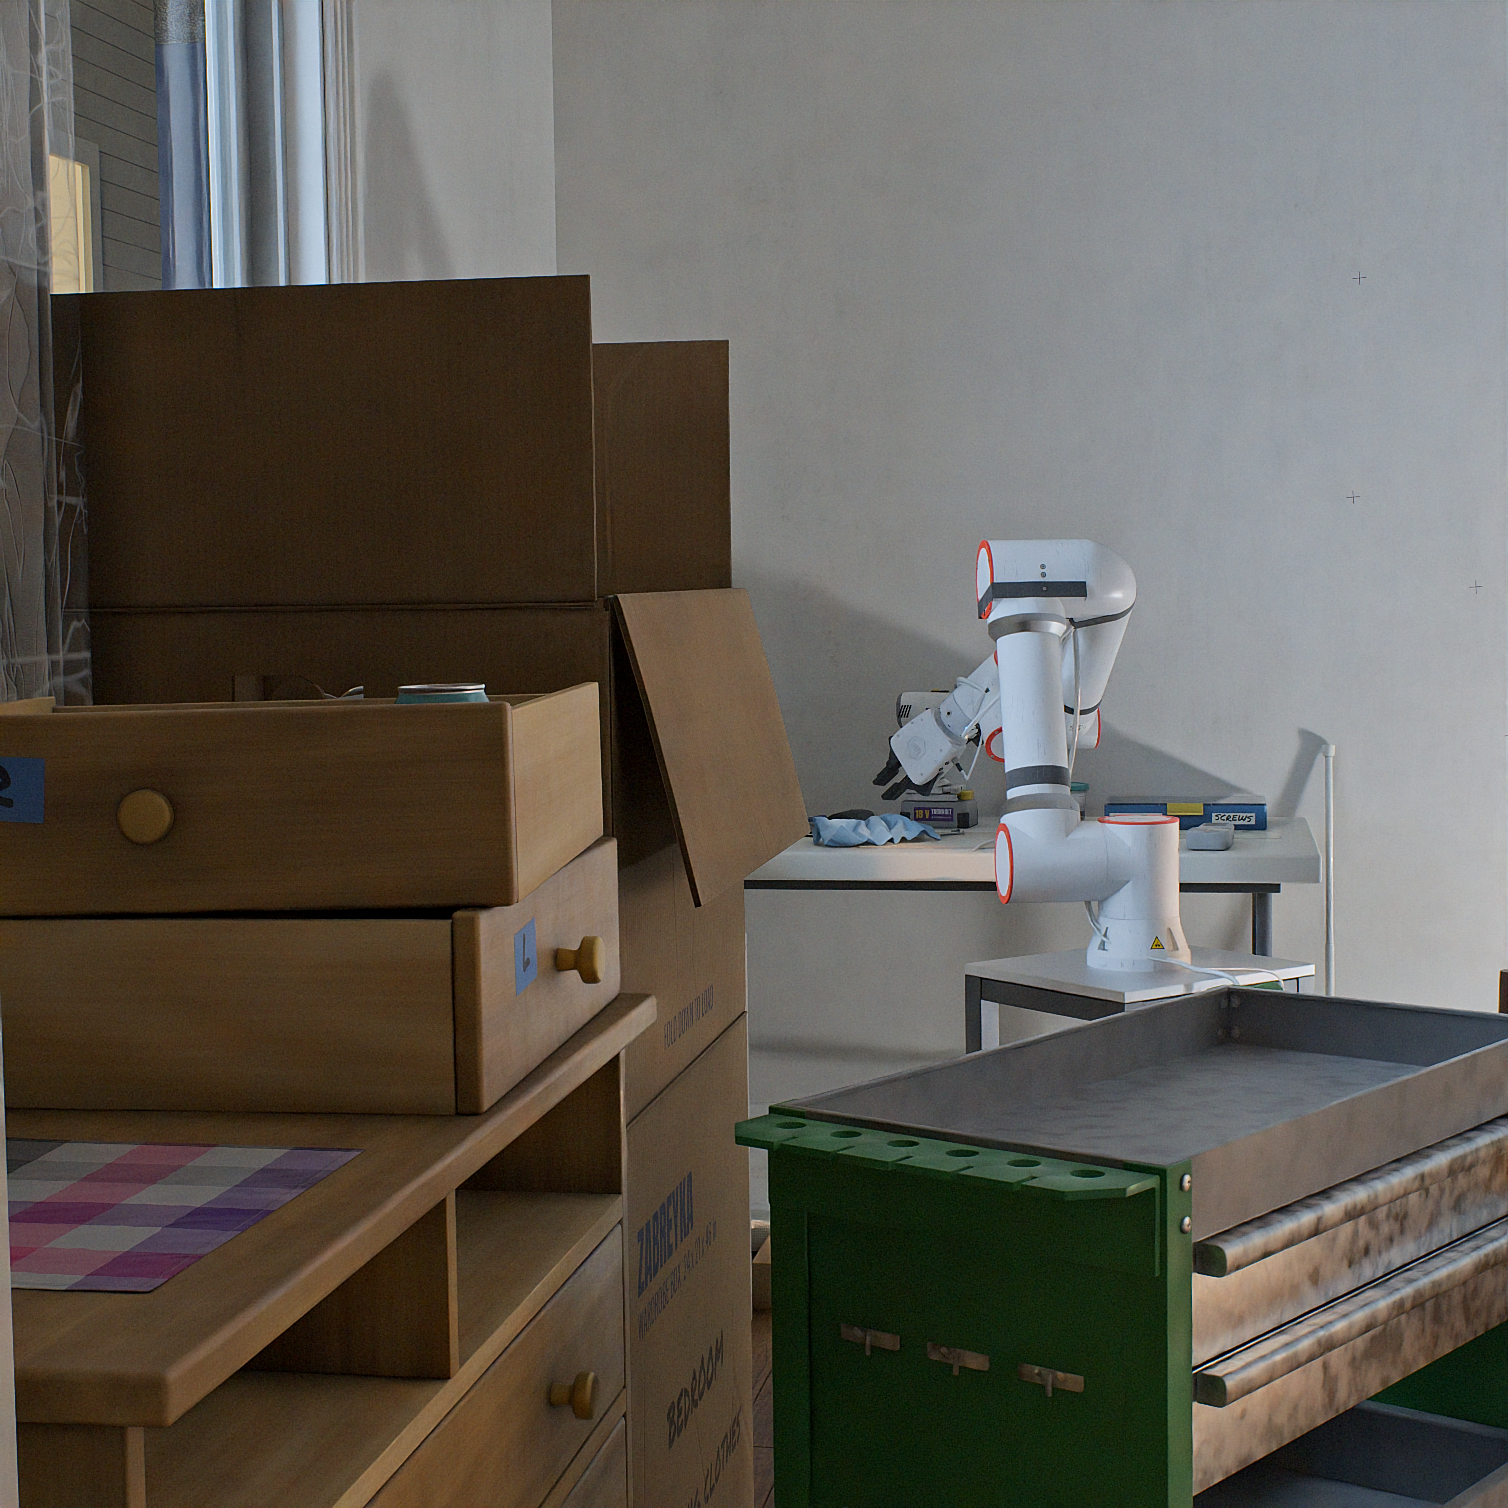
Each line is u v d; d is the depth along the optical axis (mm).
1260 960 3749
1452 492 4480
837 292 4644
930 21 4579
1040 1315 1822
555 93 4708
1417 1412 2380
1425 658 4508
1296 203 4491
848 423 4657
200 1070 1583
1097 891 3678
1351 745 4541
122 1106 1592
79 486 2151
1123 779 4616
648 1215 2222
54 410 2150
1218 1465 1828
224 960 1575
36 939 1592
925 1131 1877
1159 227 4535
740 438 4694
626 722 2143
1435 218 4452
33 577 2070
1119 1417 1785
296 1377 1549
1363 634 4524
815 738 4710
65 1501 1087
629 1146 2153
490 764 1561
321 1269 1245
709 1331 2490
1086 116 4544
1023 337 4591
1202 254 4525
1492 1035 2318
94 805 1580
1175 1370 1761
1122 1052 2345
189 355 2124
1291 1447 2469
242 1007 1576
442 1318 1539
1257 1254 1808
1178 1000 2415
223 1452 1418
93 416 2144
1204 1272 1787
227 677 2140
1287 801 4568
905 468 4645
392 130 3779
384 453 2102
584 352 2066
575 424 2072
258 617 2132
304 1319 1555
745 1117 2693
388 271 3760
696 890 2093
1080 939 4651
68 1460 1085
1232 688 4571
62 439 2150
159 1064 1586
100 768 1578
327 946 1565
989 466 4618
